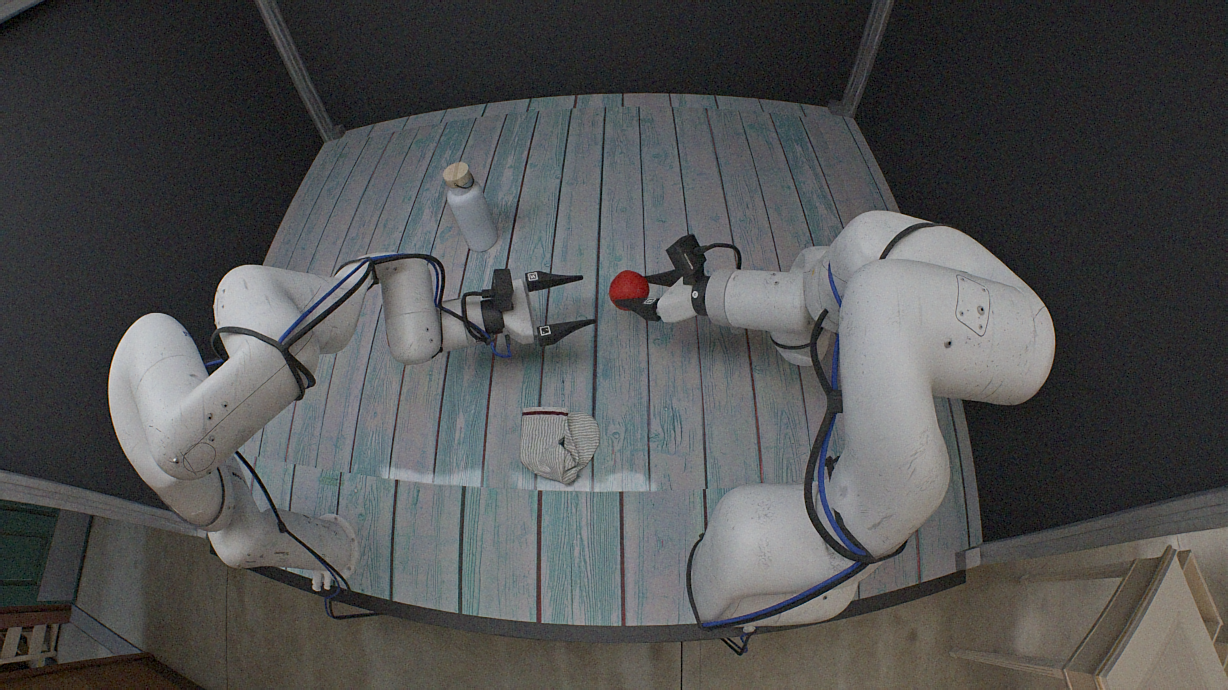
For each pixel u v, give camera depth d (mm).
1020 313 213
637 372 804
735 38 1001
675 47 1038
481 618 613
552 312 857
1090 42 304
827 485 305
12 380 237
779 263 909
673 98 1170
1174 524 220
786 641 1243
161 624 1021
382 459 724
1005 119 546
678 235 938
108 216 403
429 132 1126
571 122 1116
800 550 294
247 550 378
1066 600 1137
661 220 956
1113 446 358
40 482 253
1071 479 435
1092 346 414
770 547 296
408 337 534
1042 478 504
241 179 796
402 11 845
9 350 234
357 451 728
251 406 266
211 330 739
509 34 974
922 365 211
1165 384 276
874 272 237
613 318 851
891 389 213
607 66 1094
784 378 798
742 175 1024
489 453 737
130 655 831
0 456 210
